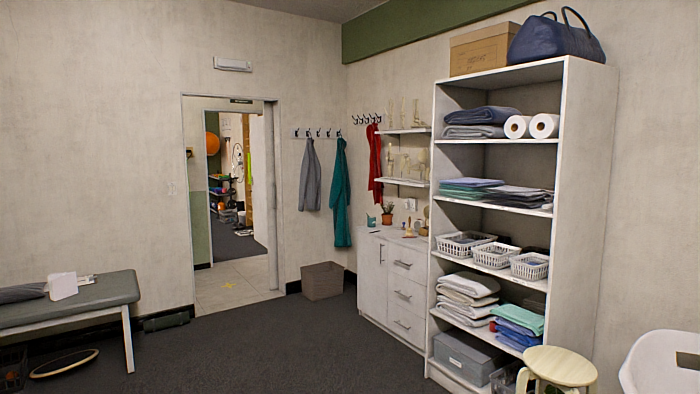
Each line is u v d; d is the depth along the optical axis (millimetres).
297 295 3884
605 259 2015
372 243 3137
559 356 1525
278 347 2888
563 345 1865
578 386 1356
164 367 2626
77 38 2698
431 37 2944
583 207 1809
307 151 3728
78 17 2686
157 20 2966
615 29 1888
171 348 2873
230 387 2410
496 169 2501
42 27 2581
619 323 1980
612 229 1975
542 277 1865
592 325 2034
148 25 2936
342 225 4012
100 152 2859
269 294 3911
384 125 3530
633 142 1863
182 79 3119
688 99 1671
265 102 3714
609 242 1992
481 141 1988
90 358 2556
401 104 3305
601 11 1934
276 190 3843
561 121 1623
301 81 3721
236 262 4975
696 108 1650
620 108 1899
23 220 2647
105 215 2925
